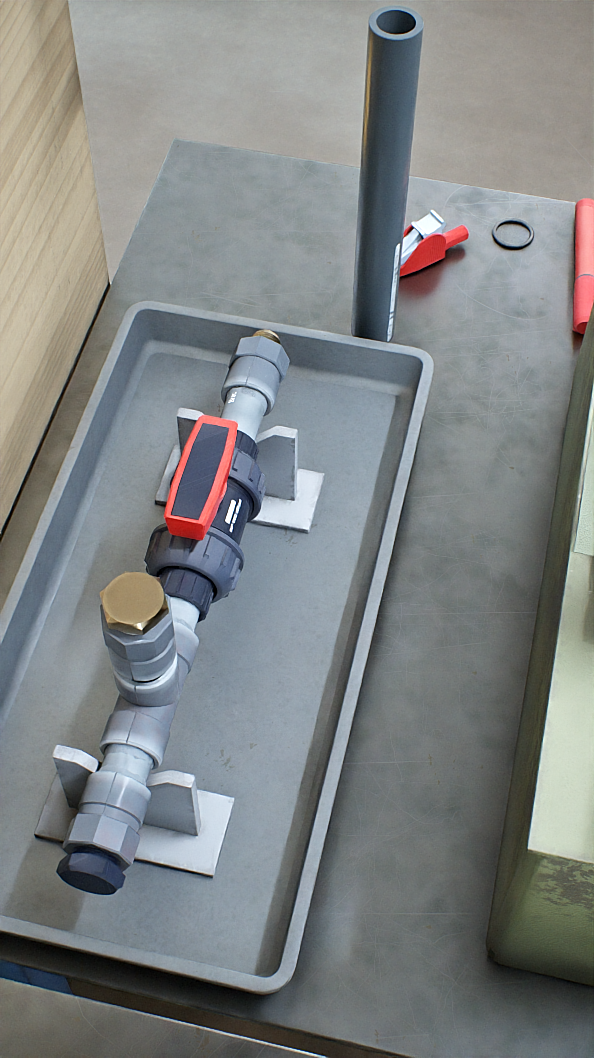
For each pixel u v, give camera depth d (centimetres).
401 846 80.9
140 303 100.2
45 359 97.6
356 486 95.4
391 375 99.6
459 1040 74.6
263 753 83.8
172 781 74.7
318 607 89.8
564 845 62.8
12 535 93.4
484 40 240.5
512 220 110.9
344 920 78.4
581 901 66.2
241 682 86.6
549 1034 74.9
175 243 109.5
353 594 90.4
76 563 91.6
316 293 106.4
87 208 100.3
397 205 92.0
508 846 74.2
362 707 86.1
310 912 78.6
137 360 101.3
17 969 94.2
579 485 74.9
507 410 99.8
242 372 90.0
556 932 70.4
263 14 244.4
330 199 112.4
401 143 87.6
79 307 102.9
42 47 85.6
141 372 101.2
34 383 96.2
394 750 84.4
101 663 87.3
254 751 83.9
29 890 78.9
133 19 243.4
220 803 81.4
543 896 66.8
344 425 98.5
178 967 72.8
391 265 96.6
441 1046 74.5
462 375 101.7
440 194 112.9
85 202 99.6
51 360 98.9
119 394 98.8
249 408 89.0
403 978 76.5
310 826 80.8
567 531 76.2
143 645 70.3
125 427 98.3
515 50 239.0
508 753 84.4
